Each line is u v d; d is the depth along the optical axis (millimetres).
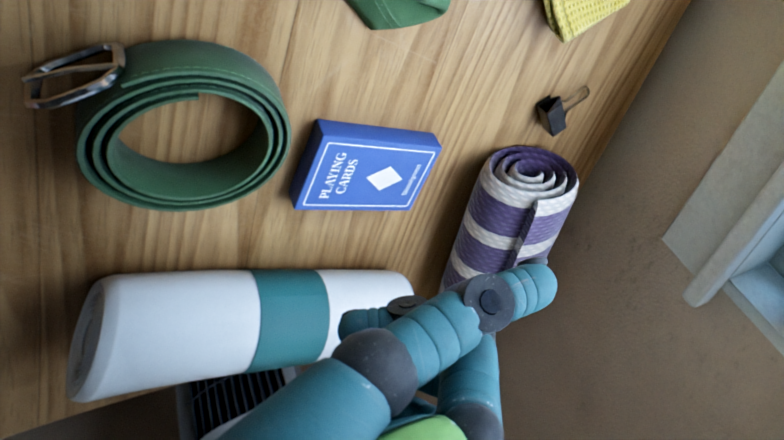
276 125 282
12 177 243
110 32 229
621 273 587
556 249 661
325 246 403
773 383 458
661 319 547
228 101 285
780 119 450
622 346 583
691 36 530
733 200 479
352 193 362
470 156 443
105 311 271
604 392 601
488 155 456
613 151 598
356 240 421
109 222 283
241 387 614
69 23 219
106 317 269
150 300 286
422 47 347
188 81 236
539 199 428
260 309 331
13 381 312
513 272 156
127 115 228
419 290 520
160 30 241
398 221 438
